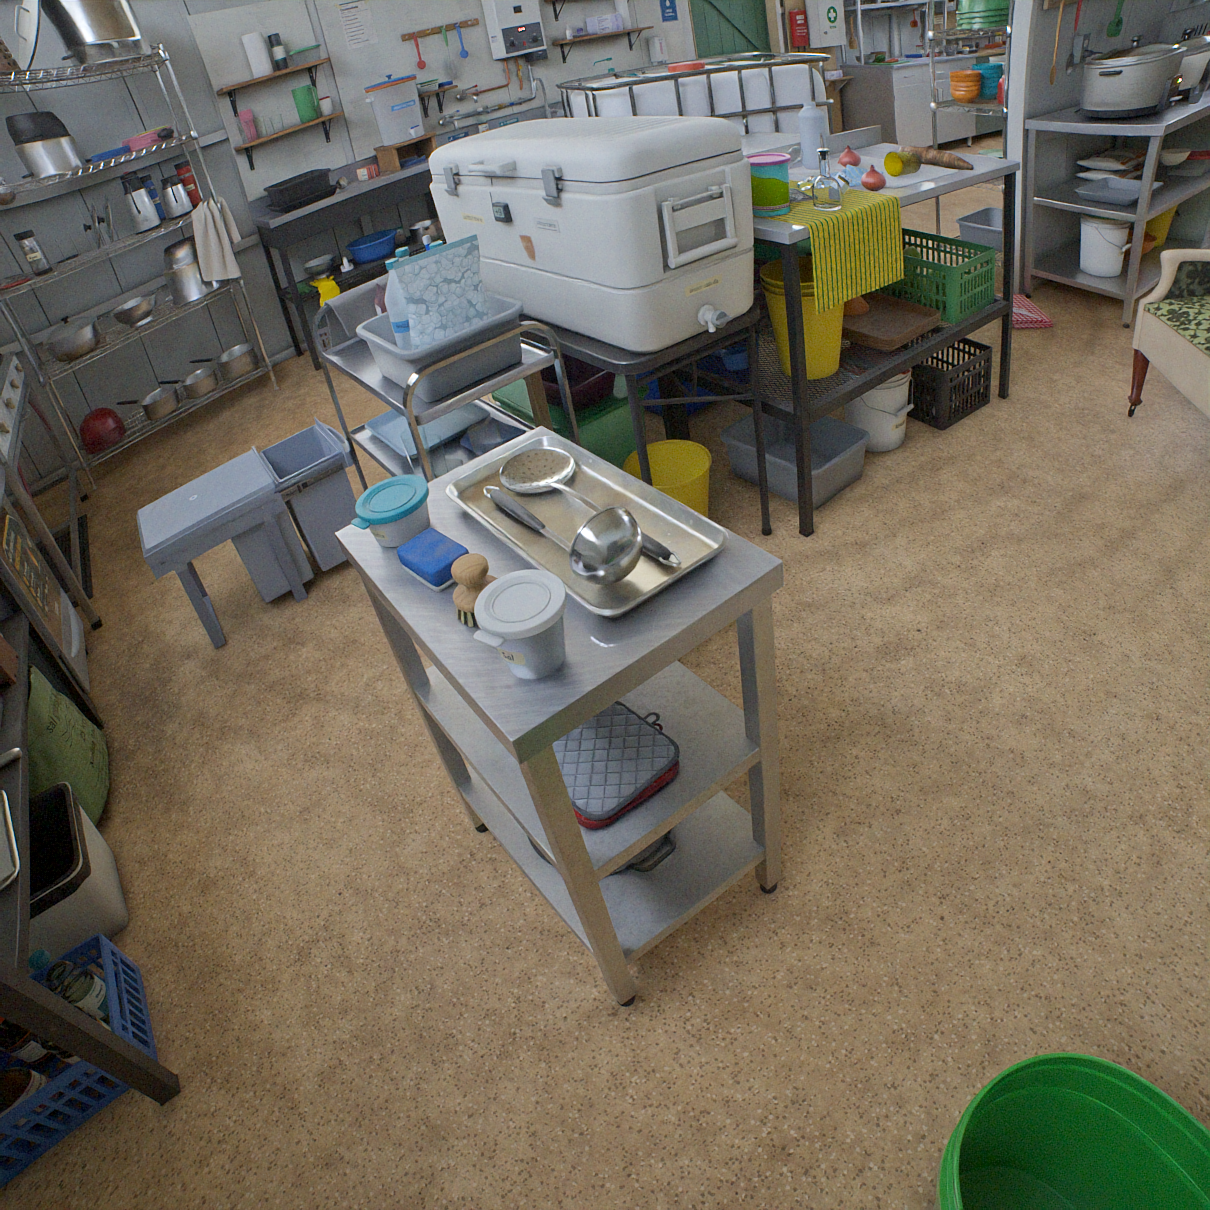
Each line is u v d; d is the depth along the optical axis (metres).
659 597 1.039
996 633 1.939
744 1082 1.215
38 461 3.937
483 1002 1.416
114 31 3.040
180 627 2.581
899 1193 1.025
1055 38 2.951
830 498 2.507
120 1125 1.275
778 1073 1.217
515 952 1.498
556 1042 1.332
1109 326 3.262
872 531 2.355
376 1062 1.328
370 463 3.261
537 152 1.736
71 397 3.929
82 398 3.972
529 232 1.910
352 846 1.761
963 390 2.716
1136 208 3.018
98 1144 1.258
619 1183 1.107
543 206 1.793
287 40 3.783
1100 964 1.226
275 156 4.044
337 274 4.346
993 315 2.579
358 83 4.130
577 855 1.069
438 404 1.838
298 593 2.557
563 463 1.324
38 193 3.408
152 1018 1.433
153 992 1.482
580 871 1.089
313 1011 1.426
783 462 2.443
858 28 5.841
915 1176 1.038
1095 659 1.795
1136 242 2.987
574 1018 1.367
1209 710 1.591
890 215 2.022
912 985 1.293
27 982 1.057
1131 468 2.379
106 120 3.488
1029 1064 0.799
